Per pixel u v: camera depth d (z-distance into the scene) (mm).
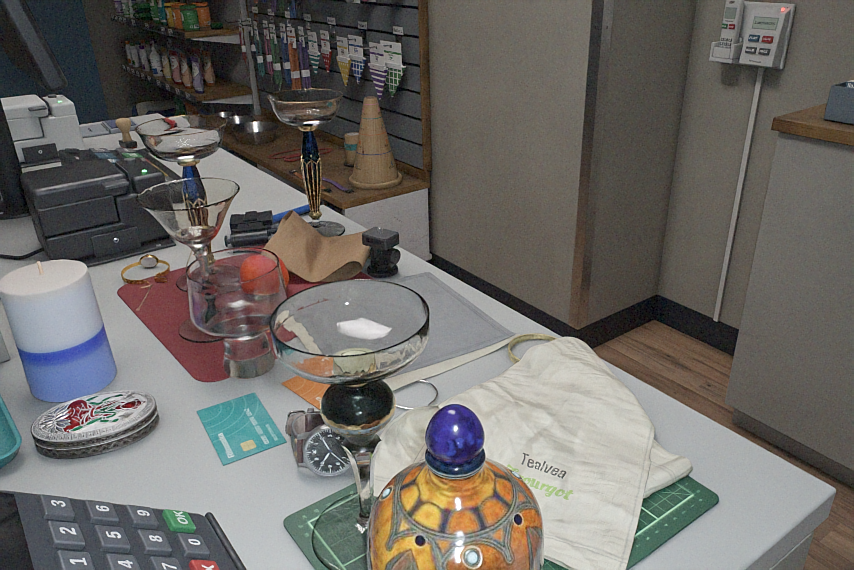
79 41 4587
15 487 542
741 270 2227
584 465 526
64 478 550
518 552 344
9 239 1009
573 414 577
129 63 4725
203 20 3744
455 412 340
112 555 335
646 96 2108
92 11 4971
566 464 526
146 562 350
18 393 658
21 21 904
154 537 367
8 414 601
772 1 1913
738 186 2139
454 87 2488
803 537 512
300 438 537
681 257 2403
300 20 3235
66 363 628
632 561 461
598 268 2270
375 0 2678
